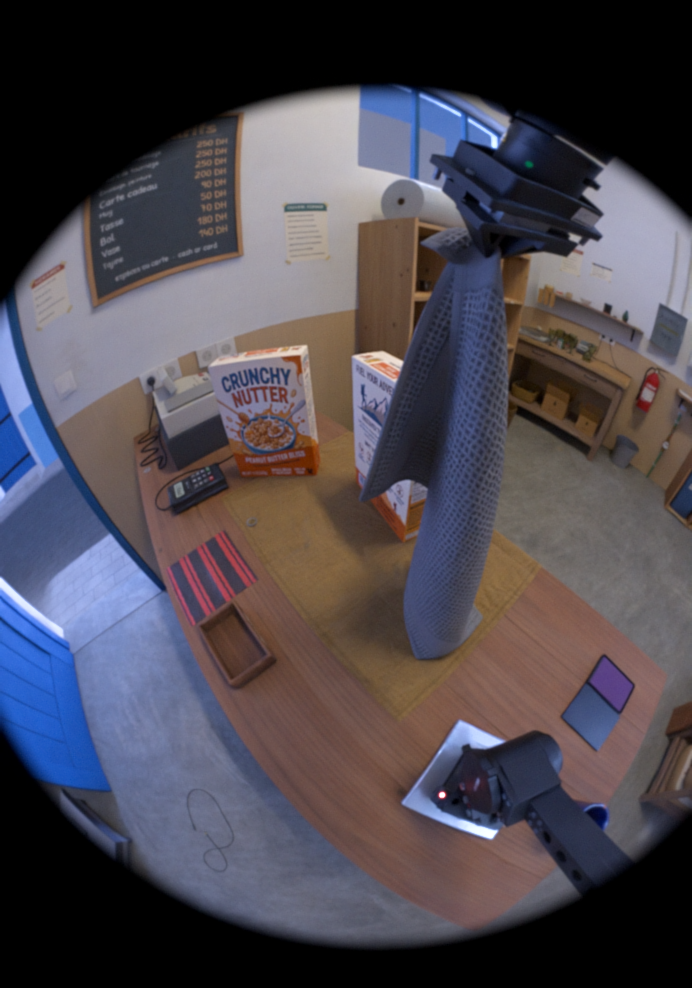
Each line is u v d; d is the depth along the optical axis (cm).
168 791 70.8
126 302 59.0
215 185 46.1
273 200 65.5
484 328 18.4
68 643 106.7
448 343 23.6
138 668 110.7
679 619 125.1
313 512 64.5
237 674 40.5
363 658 44.2
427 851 22.5
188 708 102.8
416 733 36.1
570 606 49.2
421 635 43.2
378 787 30.4
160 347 80.5
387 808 28.0
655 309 136.4
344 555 57.2
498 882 16.2
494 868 18.6
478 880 17.3
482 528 29.3
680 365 145.8
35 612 88.6
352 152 59.8
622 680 36.8
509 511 189.8
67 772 38.6
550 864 16.4
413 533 58.9
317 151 53.3
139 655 115.7
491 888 15.5
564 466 227.1
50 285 29.0
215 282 78.7
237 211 60.4
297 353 50.4
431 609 37.8
